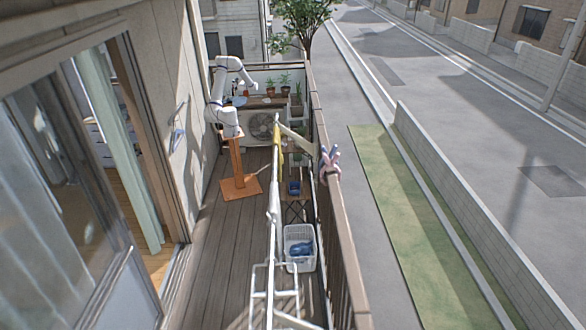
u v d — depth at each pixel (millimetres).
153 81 2535
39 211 1319
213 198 3802
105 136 2426
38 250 1306
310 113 3631
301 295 2684
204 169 3900
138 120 2478
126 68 2247
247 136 4537
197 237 3281
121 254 1926
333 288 2167
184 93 3273
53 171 1406
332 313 2324
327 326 2440
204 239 3253
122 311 1976
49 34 1445
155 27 2617
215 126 4331
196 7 3845
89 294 1615
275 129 2525
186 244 3197
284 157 4499
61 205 1446
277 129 2529
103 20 1876
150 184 3169
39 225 1317
